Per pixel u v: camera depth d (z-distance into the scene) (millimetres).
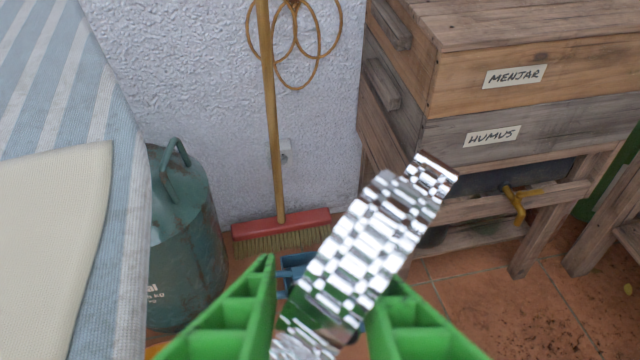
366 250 105
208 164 1124
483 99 679
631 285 1204
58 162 259
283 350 136
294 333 115
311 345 113
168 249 848
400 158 826
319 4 888
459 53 607
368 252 105
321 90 1039
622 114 781
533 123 745
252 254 1255
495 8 666
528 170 876
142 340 192
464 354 86
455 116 693
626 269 1241
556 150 815
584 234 1143
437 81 634
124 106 303
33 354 179
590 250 1129
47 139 276
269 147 1094
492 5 672
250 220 1316
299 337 115
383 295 119
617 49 667
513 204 853
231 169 1154
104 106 300
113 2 797
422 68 671
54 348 181
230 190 1208
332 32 939
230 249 1281
